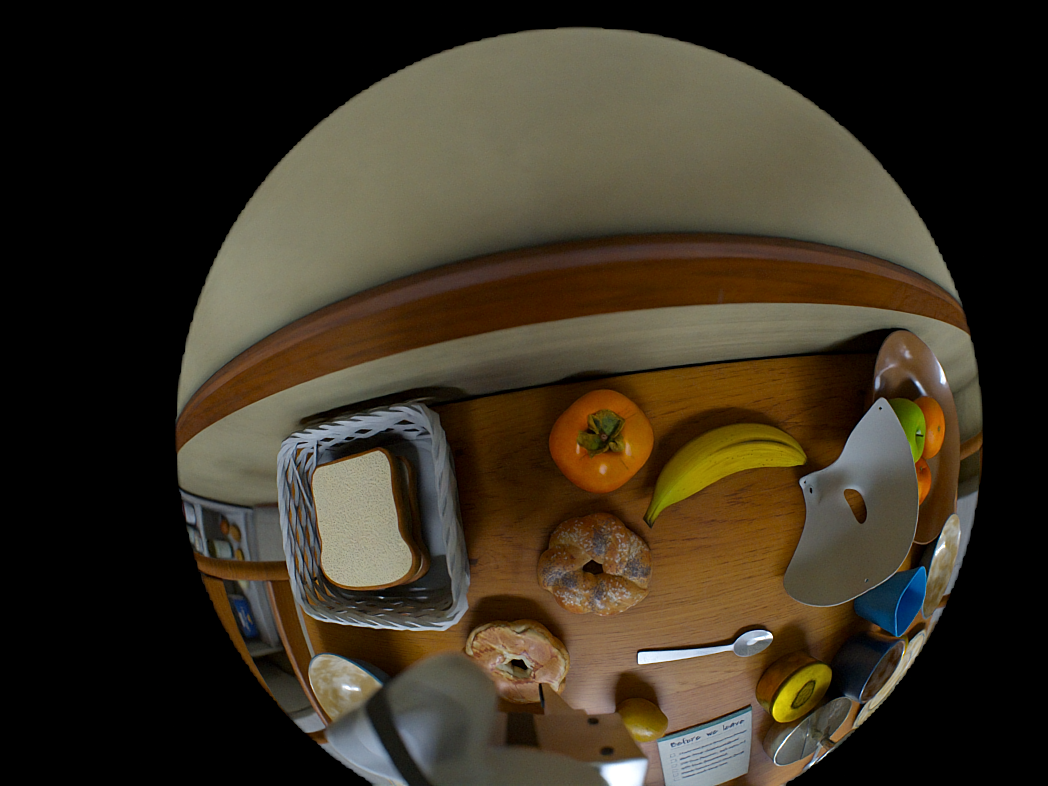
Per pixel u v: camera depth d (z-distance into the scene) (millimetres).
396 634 304
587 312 204
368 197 103
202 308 87
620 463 285
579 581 289
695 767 257
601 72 68
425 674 81
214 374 157
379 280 158
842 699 223
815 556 292
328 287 148
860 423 252
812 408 338
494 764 79
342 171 82
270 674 735
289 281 128
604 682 293
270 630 913
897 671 245
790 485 323
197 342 110
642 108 86
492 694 87
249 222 69
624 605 289
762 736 264
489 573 316
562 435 287
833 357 348
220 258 69
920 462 273
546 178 120
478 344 254
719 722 272
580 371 338
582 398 300
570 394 346
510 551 320
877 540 232
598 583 291
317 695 227
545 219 145
